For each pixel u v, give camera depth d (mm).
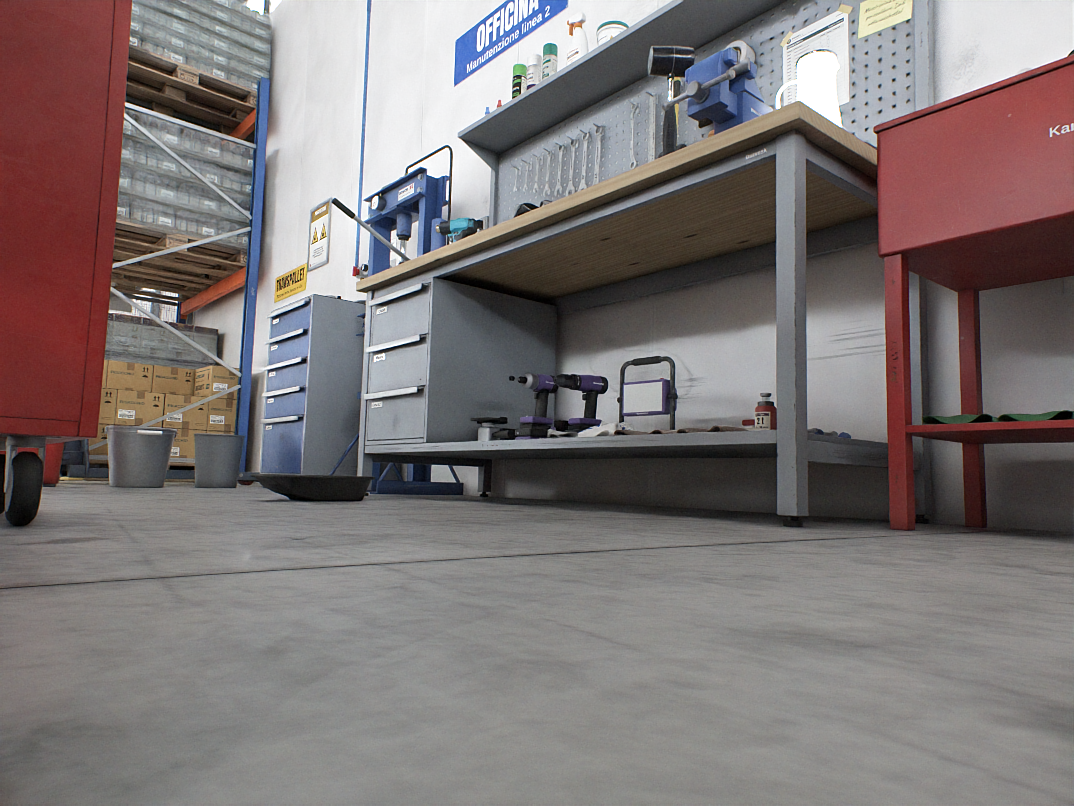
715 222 2135
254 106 5951
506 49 3608
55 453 3226
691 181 1787
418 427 2642
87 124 1044
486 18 3769
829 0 2262
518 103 3055
